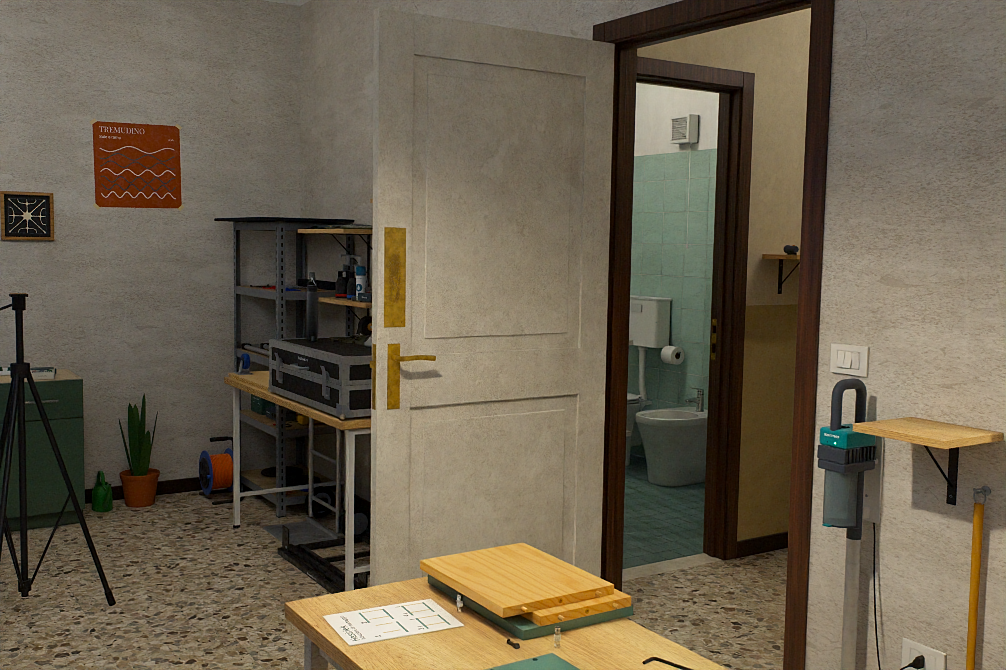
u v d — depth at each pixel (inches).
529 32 128.40
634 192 268.44
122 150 211.30
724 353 179.73
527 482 134.20
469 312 127.27
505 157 128.24
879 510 103.23
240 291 219.89
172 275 218.83
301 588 163.22
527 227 130.89
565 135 132.90
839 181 106.32
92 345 211.31
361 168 204.68
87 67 206.48
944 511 97.34
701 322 248.83
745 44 174.58
